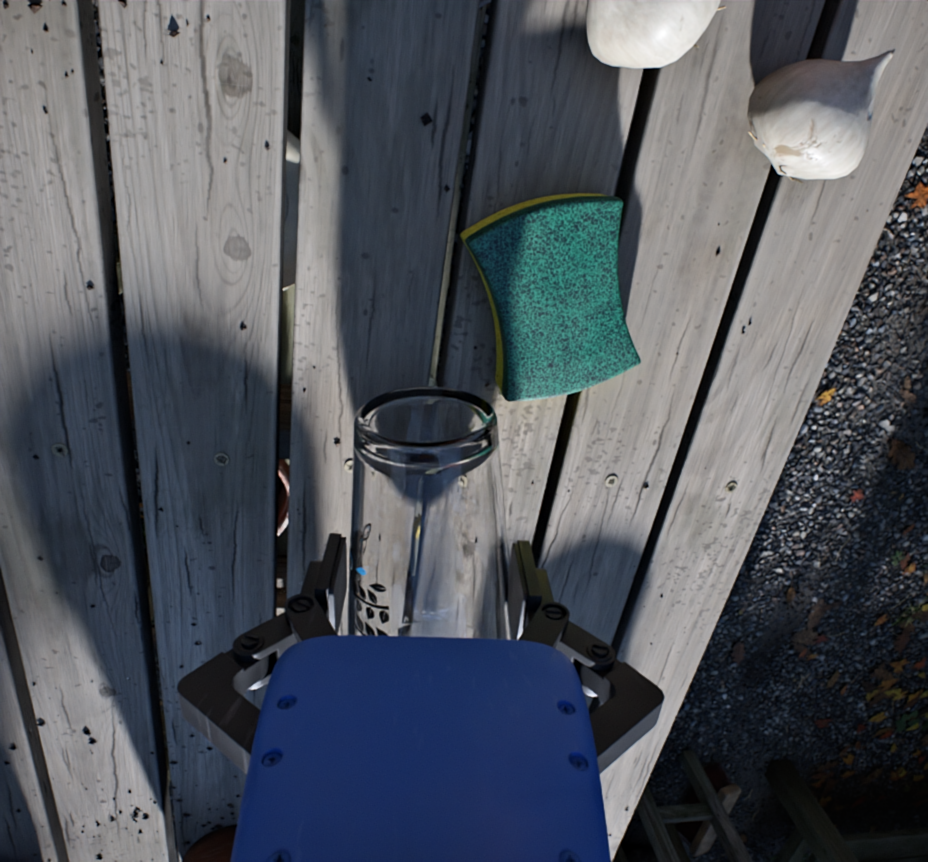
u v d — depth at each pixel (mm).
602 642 228
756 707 1806
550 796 156
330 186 269
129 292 276
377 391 316
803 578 1586
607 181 286
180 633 368
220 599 361
